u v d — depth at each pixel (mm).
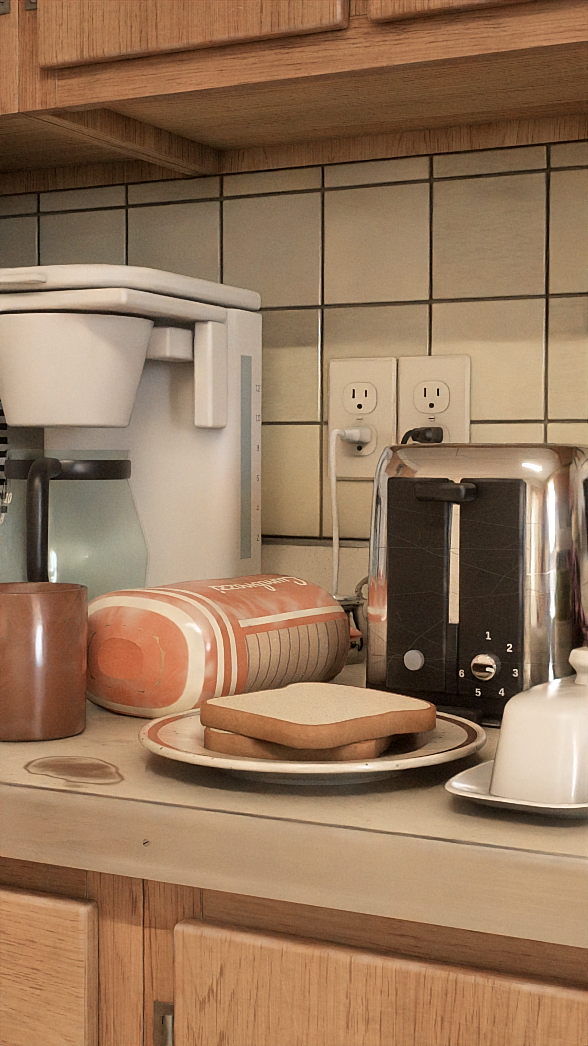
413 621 1021
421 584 1017
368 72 1071
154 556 1324
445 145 1352
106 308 1160
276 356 1435
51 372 1182
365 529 1398
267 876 742
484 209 1334
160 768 863
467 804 777
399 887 710
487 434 1340
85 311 1185
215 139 1405
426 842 702
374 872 715
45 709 940
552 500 987
